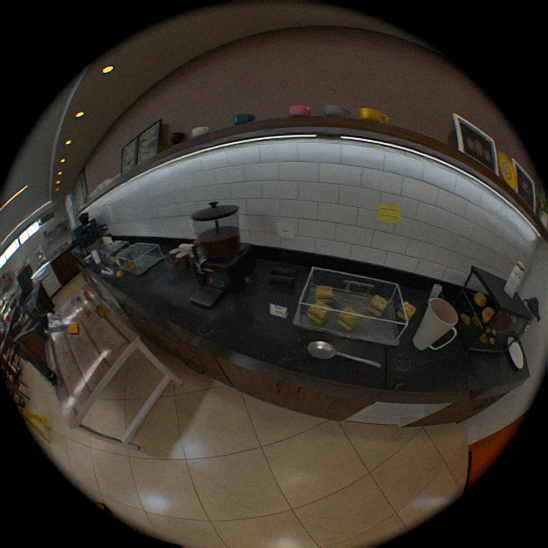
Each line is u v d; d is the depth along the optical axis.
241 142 0.723
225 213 0.671
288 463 0.758
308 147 0.647
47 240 2.572
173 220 1.225
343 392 0.515
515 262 0.321
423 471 0.370
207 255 0.758
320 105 0.492
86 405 0.400
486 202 0.349
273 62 0.367
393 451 0.661
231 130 0.535
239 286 0.894
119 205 1.407
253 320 0.709
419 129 0.372
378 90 0.333
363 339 0.579
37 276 1.604
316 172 0.711
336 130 0.461
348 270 0.926
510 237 0.303
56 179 0.856
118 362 0.692
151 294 0.862
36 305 0.796
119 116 0.680
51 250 2.870
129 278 1.016
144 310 0.818
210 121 0.675
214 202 0.701
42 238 2.289
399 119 0.391
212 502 0.434
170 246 1.390
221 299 0.818
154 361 0.972
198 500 0.423
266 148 0.711
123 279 1.011
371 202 0.693
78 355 0.619
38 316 0.433
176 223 1.232
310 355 0.567
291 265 1.036
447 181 0.444
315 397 0.703
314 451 0.820
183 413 1.046
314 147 0.638
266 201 0.892
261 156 0.746
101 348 0.715
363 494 0.422
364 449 0.755
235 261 0.782
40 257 2.198
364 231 0.789
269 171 0.784
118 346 0.752
